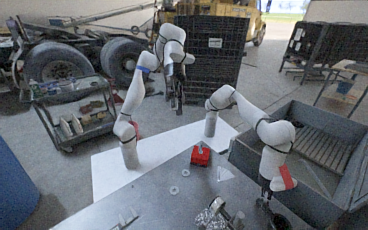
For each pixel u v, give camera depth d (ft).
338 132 4.225
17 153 6.653
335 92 10.496
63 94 5.589
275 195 2.893
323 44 12.296
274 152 1.714
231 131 4.535
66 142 6.330
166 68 1.768
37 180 5.641
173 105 1.557
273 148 1.716
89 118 7.479
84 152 6.798
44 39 10.142
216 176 2.634
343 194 2.508
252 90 12.790
